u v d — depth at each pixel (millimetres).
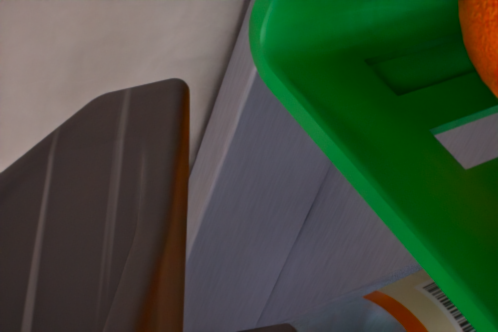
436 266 278
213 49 400
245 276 511
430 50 343
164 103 134
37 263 120
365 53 326
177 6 369
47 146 133
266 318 555
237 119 409
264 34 310
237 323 546
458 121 319
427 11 348
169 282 111
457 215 290
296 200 486
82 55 358
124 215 121
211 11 383
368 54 326
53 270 119
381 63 331
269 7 303
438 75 335
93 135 132
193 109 420
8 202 128
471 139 414
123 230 120
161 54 383
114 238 119
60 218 124
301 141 450
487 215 293
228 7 387
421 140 306
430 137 308
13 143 369
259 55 313
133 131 131
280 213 486
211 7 381
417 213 286
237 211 460
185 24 379
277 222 491
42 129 373
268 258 512
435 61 340
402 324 324
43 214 125
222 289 507
